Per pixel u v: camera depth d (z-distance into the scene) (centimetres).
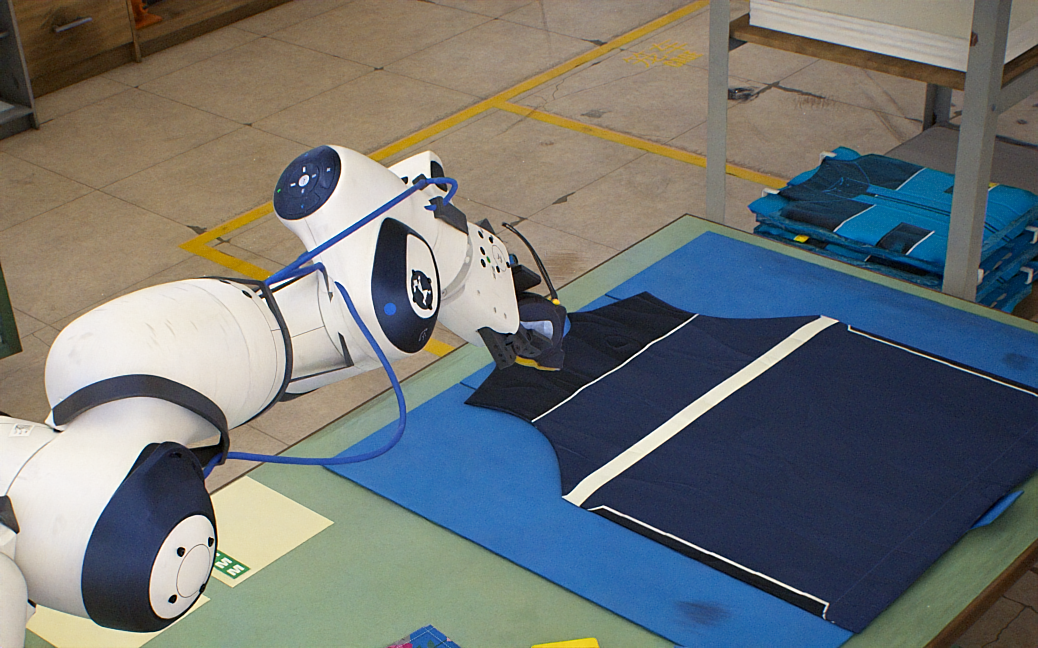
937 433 200.6
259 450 349.6
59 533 98.9
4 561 97.6
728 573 181.5
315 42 554.9
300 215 131.3
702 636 173.3
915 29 226.2
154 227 444.1
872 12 232.5
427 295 133.9
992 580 178.4
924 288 232.3
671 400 210.9
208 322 108.4
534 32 548.1
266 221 442.3
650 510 191.8
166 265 424.8
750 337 222.8
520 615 179.0
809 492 192.4
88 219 451.2
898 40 228.9
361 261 131.1
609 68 516.7
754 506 191.0
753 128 470.6
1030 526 185.7
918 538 183.7
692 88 498.4
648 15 554.0
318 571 188.0
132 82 535.8
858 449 198.8
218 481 341.0
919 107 474.7
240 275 417.2
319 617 181.2
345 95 513.4
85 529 98.6
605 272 242.9
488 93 506.5
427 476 201.4
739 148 459.9
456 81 516.6
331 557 190.1
